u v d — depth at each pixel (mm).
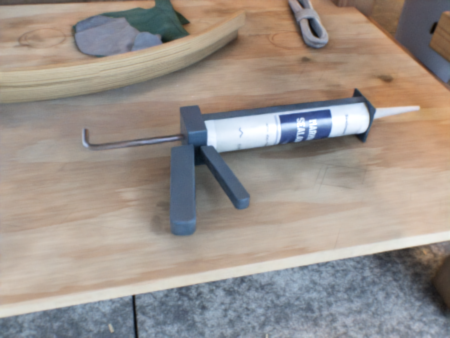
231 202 470
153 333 627
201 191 481
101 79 611
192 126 482
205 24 818
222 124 497
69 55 700
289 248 427
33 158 507
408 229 454
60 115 574
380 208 474
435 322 664
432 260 753
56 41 734
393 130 588
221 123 498
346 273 723
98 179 486
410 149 557
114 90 627
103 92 622
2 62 672
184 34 744
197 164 510
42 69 568
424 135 583
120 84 630
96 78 606
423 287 710
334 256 436
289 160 528
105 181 484
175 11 850
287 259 419
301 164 524
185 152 472
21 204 452
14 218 438
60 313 644
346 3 916
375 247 443
